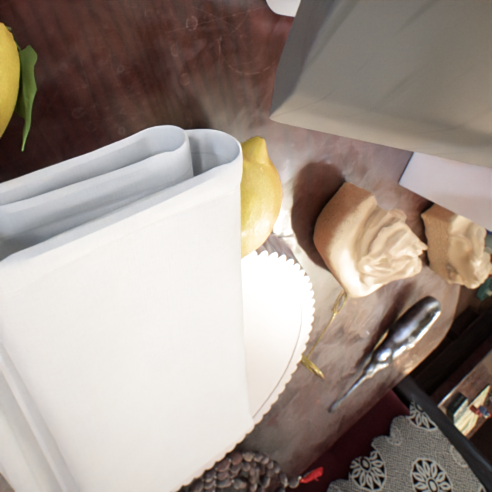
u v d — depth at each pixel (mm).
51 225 130
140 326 152
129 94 204
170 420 194
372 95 58
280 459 456
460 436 562
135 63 200
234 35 224
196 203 133
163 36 203
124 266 133
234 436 237
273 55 244
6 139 181
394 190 376
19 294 110
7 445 160
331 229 307
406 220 410
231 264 158
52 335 123
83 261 121
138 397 169
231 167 135
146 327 154
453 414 1088
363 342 461
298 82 58
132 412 169
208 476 347
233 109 242
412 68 52
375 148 335
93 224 115
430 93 56
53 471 176
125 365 154
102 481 172
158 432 192
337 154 311
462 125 62
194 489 345
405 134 74
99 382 145
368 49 50
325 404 467
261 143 204
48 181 134
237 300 174
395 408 583
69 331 127
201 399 198
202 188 130
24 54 153
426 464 523
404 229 298
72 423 145
